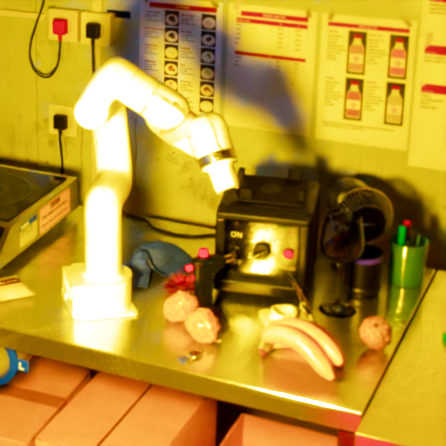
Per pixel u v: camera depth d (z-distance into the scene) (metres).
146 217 3.209
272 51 3.056
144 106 2.535
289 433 2.898
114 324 2.662
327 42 2.986
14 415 2.892
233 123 3.160
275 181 2.851
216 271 2.657
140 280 2.826
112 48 3.257
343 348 2.551
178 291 2.651
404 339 2.583
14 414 2.896
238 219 2.711
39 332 2.633
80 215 3.228
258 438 2.941
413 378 2.435
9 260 2.912
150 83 2.536
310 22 2.991
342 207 2.877
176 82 3.200
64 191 3.129
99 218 2.639
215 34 3.113
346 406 2.342
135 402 3.075
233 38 3.094
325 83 3.018
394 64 2.927
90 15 3.227
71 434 2.751
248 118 3.137
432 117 2.921
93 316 2.682
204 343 2.561
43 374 3.066
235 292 2.797
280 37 3.037
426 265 3.035
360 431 2.262
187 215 3.299
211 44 3.125
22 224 2.946
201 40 3.135
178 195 3.294
